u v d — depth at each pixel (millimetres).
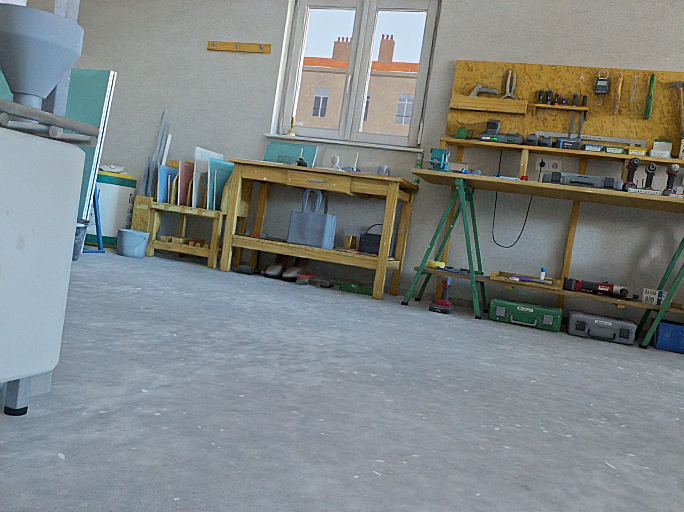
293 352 2097
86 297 2579
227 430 1259
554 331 3761
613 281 4194
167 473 1018
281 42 4960
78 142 469
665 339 3643
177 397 1425
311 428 1347
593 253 4234
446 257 4511
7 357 419
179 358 1788
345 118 4877
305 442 1256
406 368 2106
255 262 4941
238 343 2112
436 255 4402
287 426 1337
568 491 1199
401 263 4574
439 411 1632
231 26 5099
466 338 2993
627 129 4129
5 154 393
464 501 1080
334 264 4811
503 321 3858
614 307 4191
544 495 1161
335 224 4454
